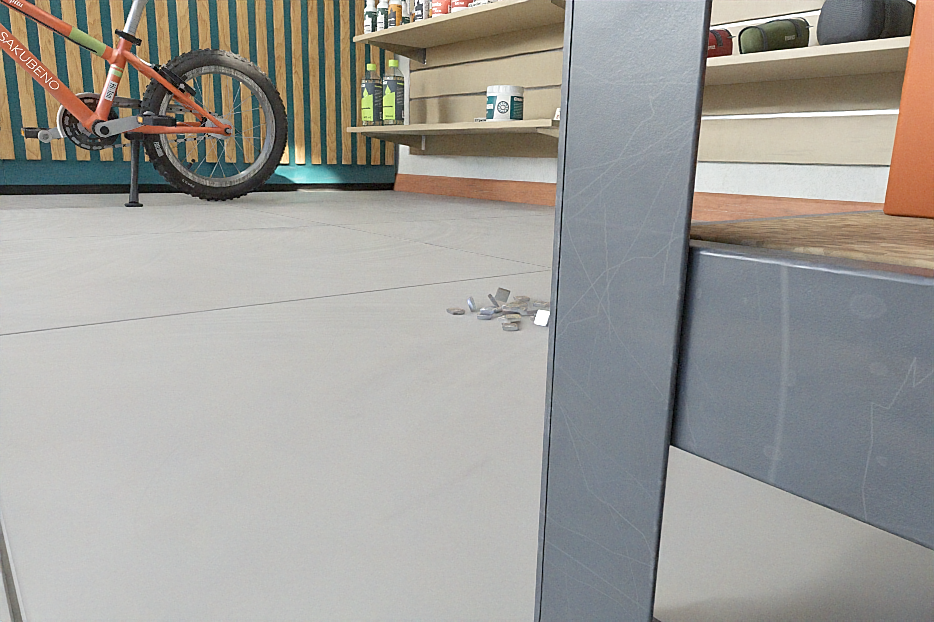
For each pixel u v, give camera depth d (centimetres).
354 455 31.1
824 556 23.9
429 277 77.2
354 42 244.4
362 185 260.7
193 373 42.0
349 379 41.5
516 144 209.2
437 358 46.3
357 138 251.4
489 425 34.9
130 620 19.8
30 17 147.3
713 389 13.5
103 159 200.5
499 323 56.5
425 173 251.9
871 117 130.8
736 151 153.2
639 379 14.6
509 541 24.4
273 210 161.8
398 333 52.6
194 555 23.1
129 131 165.1
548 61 194.7
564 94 15.3
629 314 14.6
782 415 12.5
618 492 15.5
